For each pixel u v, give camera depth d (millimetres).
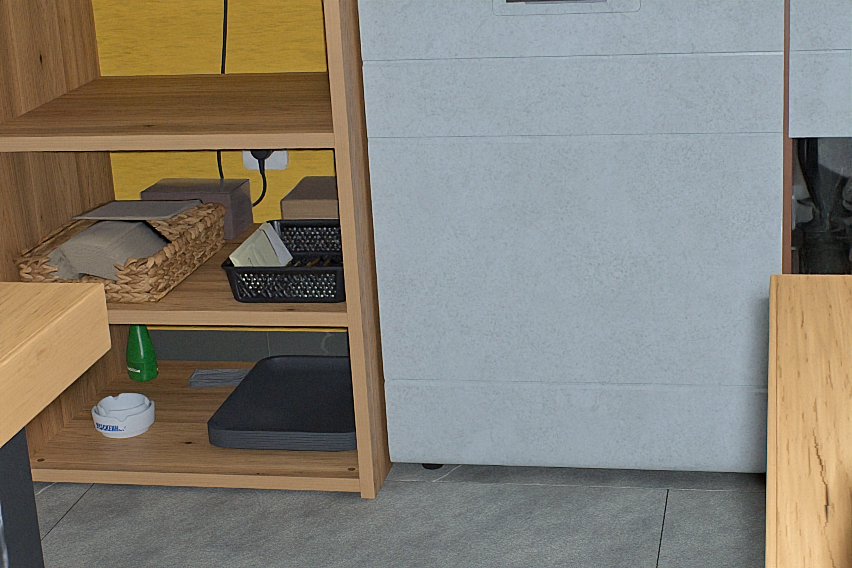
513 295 2432
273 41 2898
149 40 2944
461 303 2452
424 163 2397
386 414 2533
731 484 2474
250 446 2589
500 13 2312
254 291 2473
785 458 733
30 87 2638
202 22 2913
